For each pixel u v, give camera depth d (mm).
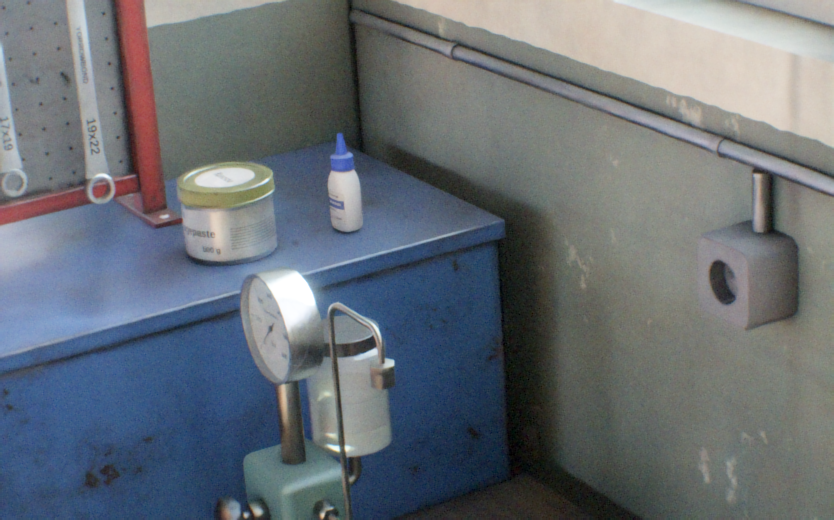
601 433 1988
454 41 2066
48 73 1914
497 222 1924
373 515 1949
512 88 1984
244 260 1856
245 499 1863
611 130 1843
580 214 1927
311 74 2246
